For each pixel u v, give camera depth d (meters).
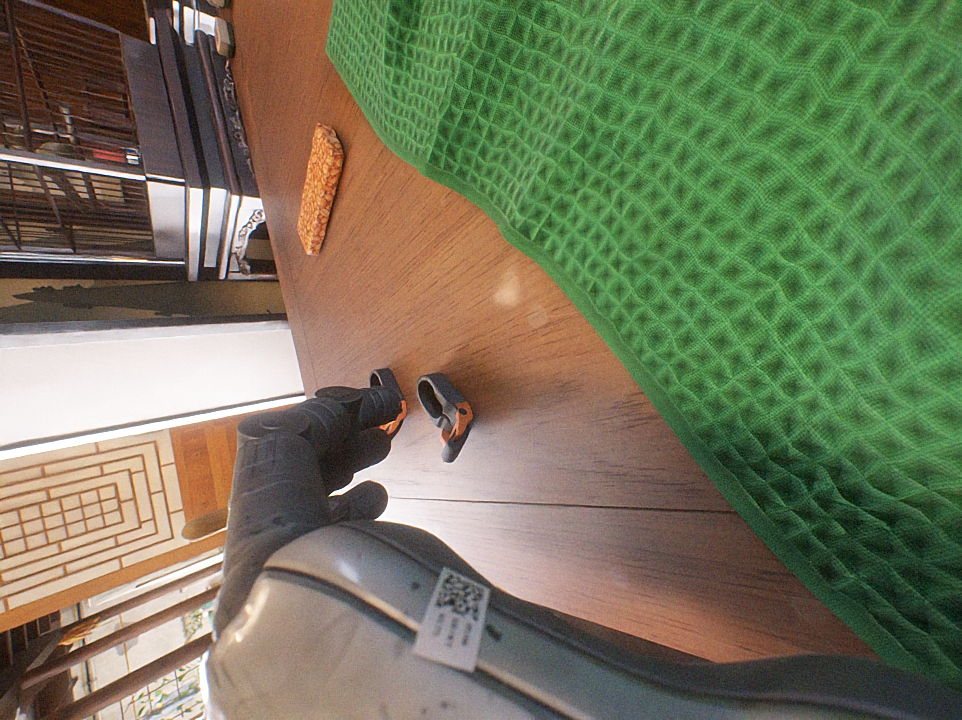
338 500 0.156
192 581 6.622
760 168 0.107
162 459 2.273
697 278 0.122
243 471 0.085
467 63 0.164
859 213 0.090
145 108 0.533
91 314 0.776
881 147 0.085
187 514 2.354
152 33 1.477
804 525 0.110
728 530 0.129
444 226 0.225
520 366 0.194
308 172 0.343
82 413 0.775
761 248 0.109
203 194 0.539
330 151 0.302
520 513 0.209
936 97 0.075
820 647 0.114
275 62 0.412
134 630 4.759
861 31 0.089
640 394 0.147
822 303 0.099
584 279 0.155
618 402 0.154
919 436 0.084
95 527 2.080
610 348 0.150
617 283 0.144
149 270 0.798
